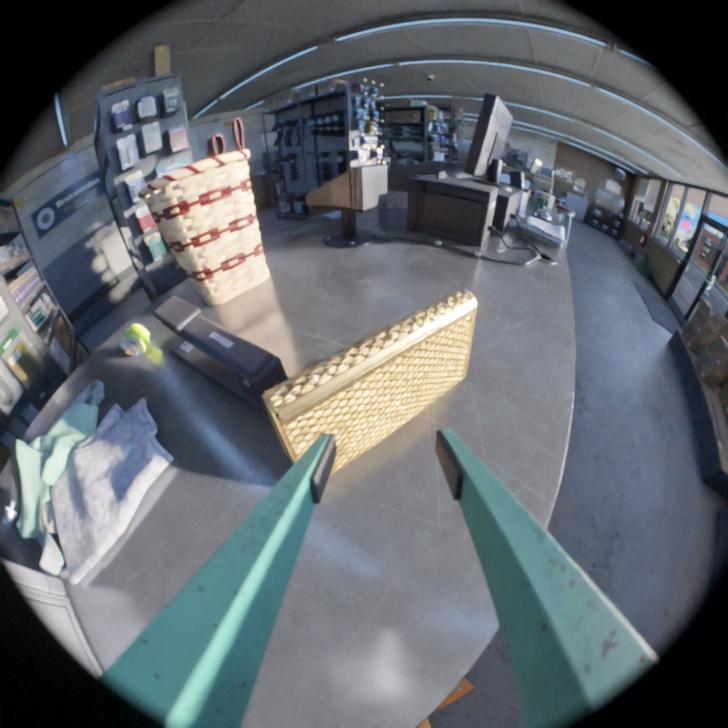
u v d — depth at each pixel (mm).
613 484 943
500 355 286
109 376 277
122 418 218
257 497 184
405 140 4933
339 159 2845
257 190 4927
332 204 451
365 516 176
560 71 827
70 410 206
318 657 97
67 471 151
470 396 248
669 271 2399
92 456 173
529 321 331
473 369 272
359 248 495
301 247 516
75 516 121
